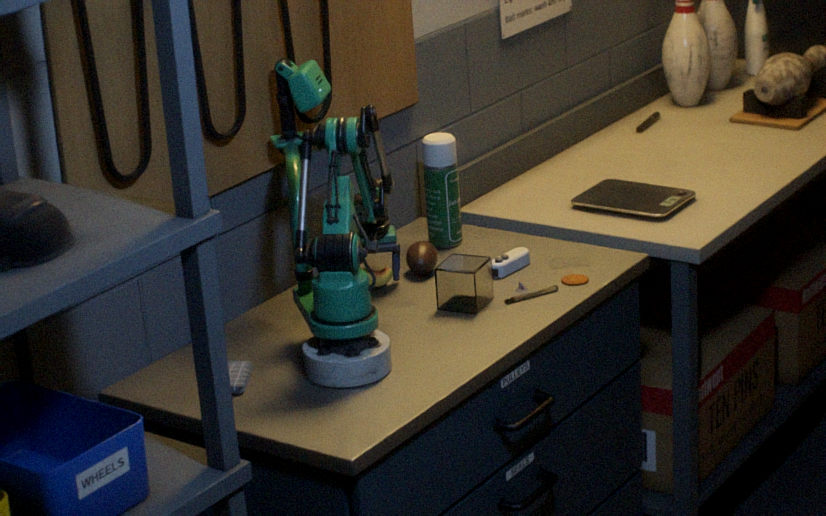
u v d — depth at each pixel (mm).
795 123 4014
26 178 2564
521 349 2914
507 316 3026
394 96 3398
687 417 3480
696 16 4173
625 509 3370
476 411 2848
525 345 2923
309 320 2819
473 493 2882
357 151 2833
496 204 3651
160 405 2780
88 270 2169
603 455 3253
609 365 3217
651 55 4305
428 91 3520
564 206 3609
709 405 3692
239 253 3105
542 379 3014
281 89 3021
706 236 3383
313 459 2600
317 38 3171
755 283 4122
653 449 3676
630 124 4132
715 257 4297
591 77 4067
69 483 2255
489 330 2974
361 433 2637
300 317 3090
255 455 2687
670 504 3652
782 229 4449
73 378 2801
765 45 4457
